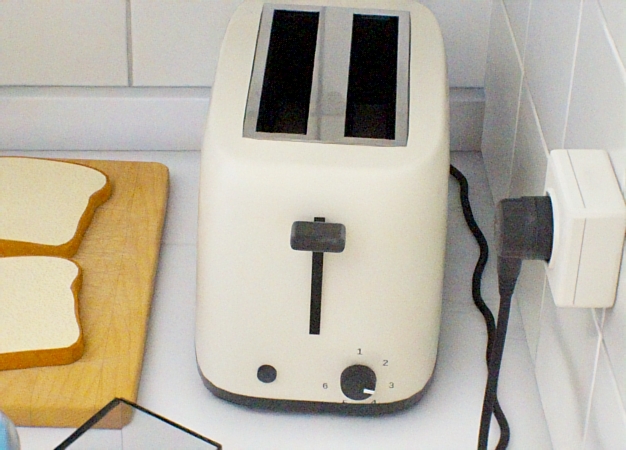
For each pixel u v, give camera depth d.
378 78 1.308
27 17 1.419
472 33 1.448
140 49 1.440
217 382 1.203
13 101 1.442
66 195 1.359
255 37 1.245
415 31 1.261
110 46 1.437
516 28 1.322
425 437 1.196
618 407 0.999
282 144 1.131
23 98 1.442
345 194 1.114
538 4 1.236
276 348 1.174
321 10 1.280
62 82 1.454
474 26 1.444
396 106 1.174
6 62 1.441
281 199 1.117
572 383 1.124
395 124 1.155
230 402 1.219
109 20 1.424
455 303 1.319
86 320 1.255
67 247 1.307
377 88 1.312
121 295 1.280
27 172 1.383
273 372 1.180
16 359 1.203
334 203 1.116
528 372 1.256
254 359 1.181
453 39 1.450
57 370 1.209
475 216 1.414
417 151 1.130
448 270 1.353
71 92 1.451
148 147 1.473
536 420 1.214
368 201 1.115
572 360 1.123
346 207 1.117
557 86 1.170
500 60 1.393
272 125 1.321
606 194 0.983
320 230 1.102
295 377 1.186
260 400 1.199
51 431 1.189
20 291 1.258
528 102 1.273
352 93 1.302
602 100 1.038
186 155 1.472
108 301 1.274
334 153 1.125
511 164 1.344
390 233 1.126
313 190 1.114
